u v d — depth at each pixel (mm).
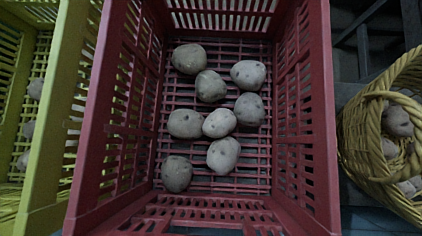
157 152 369
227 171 309
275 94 356
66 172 209
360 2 774
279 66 349
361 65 715
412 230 363
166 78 384
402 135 347
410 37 528
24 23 373
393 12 927
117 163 232
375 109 234
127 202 256
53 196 189
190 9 322
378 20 929
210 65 400
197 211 259
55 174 191
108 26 196
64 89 198
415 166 174
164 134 375
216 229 324
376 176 246
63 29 195
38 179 173
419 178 333
